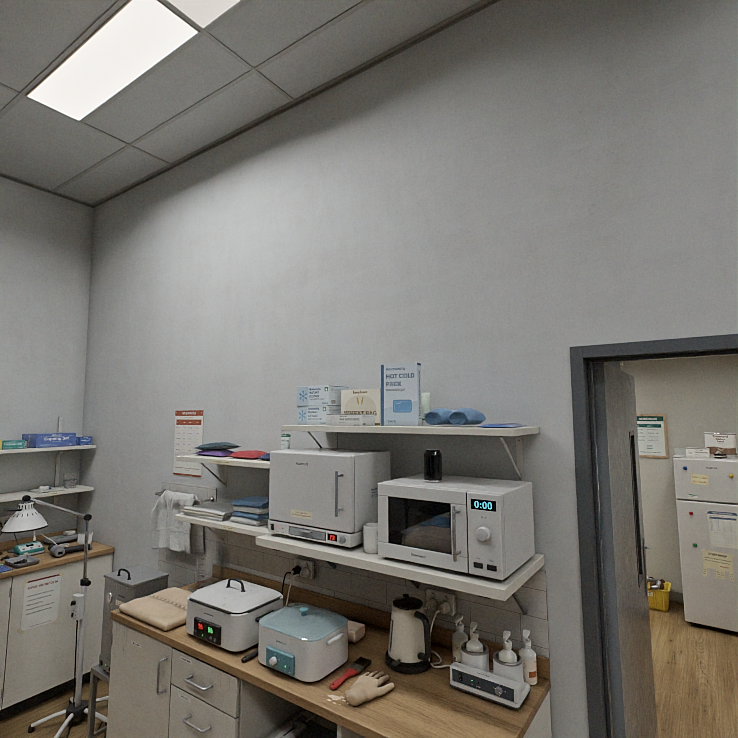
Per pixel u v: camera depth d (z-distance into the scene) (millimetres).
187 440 3078
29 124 2949
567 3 1887
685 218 1603
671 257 1617
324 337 2479
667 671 3480
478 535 1486
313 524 1921
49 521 3677
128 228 3719
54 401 3749
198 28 2211
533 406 1839
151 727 2099
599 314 1730
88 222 4038
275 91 2639
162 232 3439
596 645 1653
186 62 2428
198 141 3117
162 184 3485
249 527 2335
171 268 3339
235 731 1807
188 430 3081
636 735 1906
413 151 2248
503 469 1888
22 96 2688
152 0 2063
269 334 2719
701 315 1557
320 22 2182
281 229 2728
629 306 1677
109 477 3599
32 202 3710
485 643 1862
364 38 2274
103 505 3616
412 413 1945
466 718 1507
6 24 2207
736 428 4570
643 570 2428
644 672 2211
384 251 2300
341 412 2163
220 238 3046
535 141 1916
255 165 2901
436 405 2078
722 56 1582
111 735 2269
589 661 1662
